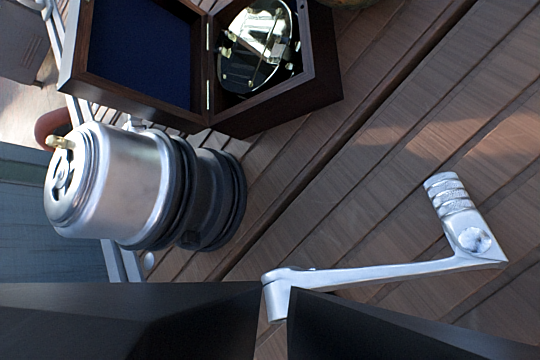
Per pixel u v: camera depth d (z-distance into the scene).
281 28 0.234
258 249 0.251
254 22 0.254
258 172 0.268
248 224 0.262
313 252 0.221
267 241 0.247
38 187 0.640
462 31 0.191
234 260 0.273
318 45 0.219
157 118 0.242
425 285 0.176
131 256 0.357
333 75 0.226
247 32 0.257
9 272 0.493
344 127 0.228
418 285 0.178
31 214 0.587
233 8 0.282
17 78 2.754
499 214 0.163
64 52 0.208
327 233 0.217
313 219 0.226
